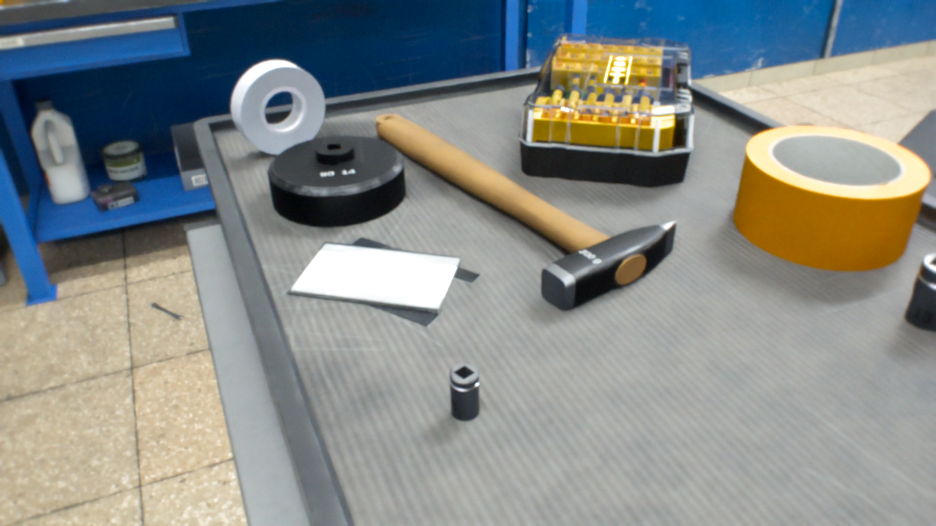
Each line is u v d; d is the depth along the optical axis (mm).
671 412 350
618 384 367
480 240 486
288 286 444
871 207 426
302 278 448
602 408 353
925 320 396
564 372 375
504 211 508
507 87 735
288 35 2542
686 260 463
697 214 513
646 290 435
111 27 1790
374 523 298
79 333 1934
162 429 1636
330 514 287
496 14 2811
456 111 684
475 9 2768
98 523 1422
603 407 353
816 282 440
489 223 505
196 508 1452
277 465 413
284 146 604
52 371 1805
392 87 2787
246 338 510
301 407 337
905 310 415
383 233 496
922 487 309
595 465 323
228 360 490
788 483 312
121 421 1658
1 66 1764
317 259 467
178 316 1986
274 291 439
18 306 2041
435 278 447
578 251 433
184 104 2514
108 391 1743
